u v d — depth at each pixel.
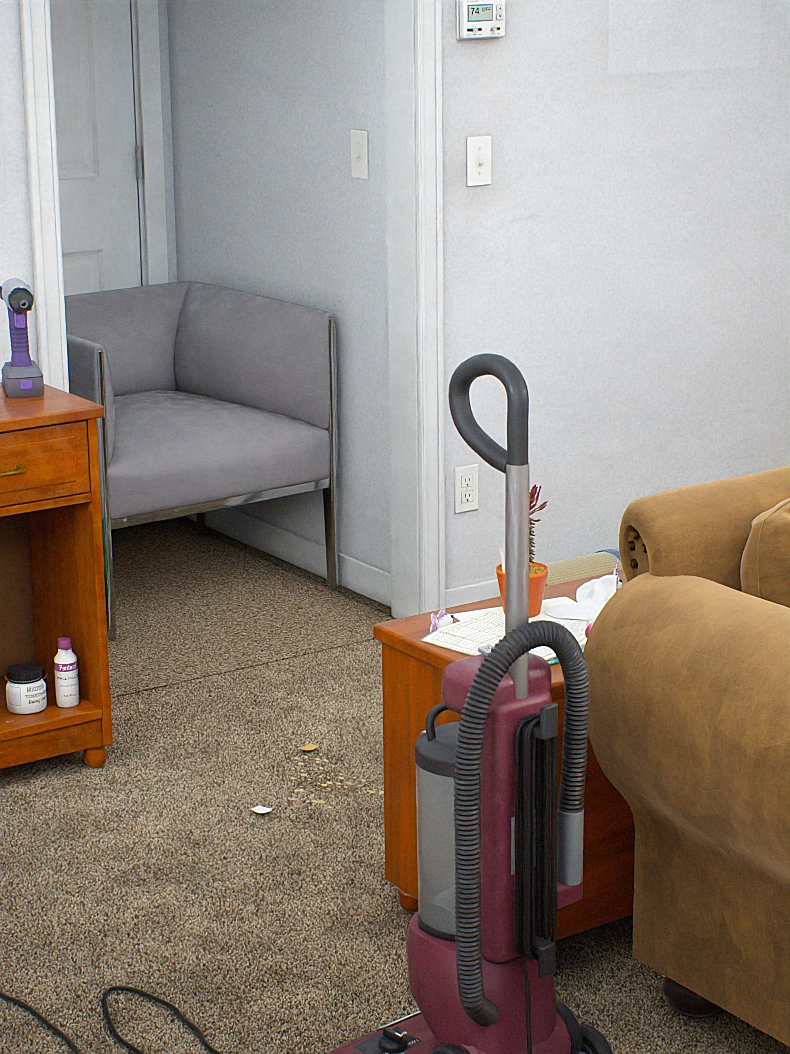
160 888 3.935
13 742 4.357
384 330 5.348
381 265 5.312
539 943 3.019
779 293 5.784
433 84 5.004
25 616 4.654
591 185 5.348
